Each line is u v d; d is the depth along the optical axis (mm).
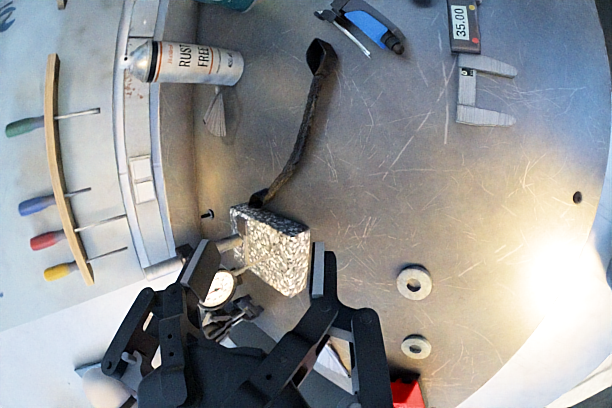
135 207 438
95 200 365
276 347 74
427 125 179
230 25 322
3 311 142
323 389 464
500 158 140
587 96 59
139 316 88
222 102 382
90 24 218
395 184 216
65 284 314
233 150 394
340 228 277
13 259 192
